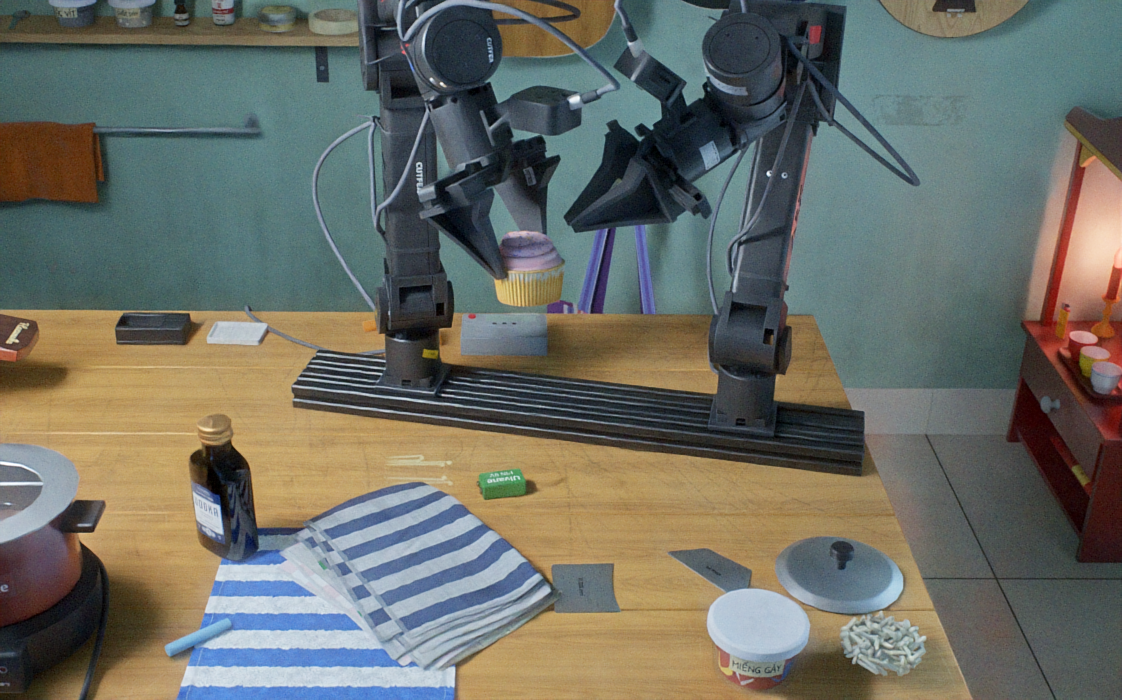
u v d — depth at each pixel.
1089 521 2.706
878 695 1.163
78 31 2.581
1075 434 2.760
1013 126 2.825
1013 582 2.697
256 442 1.496
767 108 1.135
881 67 2.761
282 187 2.862
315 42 2.580
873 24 2.719
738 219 2.914
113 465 1.452
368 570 1.267
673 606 1.262
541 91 1.102
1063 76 2.776
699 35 2.723
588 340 1.716
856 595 1.265
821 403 1.589
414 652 1.183
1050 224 2.932
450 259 2.947
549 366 1.656
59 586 1.160
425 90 1.122
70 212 2.880
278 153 2.826
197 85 2.754
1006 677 2.456
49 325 1.728
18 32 2.568
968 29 2.638
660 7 2.695
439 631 1.197
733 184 2.876
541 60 2.742
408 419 1.535
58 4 2.563
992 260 2.970
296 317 1.758
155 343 1.684
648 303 2.672
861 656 1.163
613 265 2.961
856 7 2.702
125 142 2.809
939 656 1.207
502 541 1.289
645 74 1.100
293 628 1.220
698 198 1.116
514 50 2.570
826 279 2.985
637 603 1.265
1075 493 2.893
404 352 1.512
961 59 2.756
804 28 1.178
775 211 1.412
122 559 1.310
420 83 1.123
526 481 1.438
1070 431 2.785
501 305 3.002
